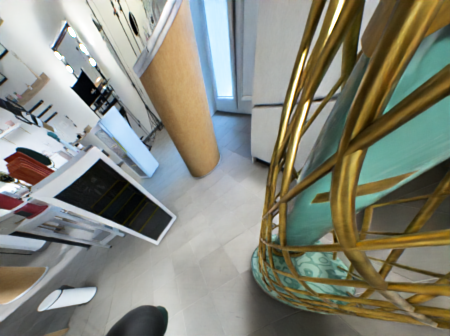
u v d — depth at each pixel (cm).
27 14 305.4
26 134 373.7
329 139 17.9
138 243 165.4
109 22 321.9
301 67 14.6
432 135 16.8
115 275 153.4
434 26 12.0
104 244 185.9
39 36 314.7
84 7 311.0
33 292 221.3
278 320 65.2
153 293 112.2
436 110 15.2
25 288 229.3
